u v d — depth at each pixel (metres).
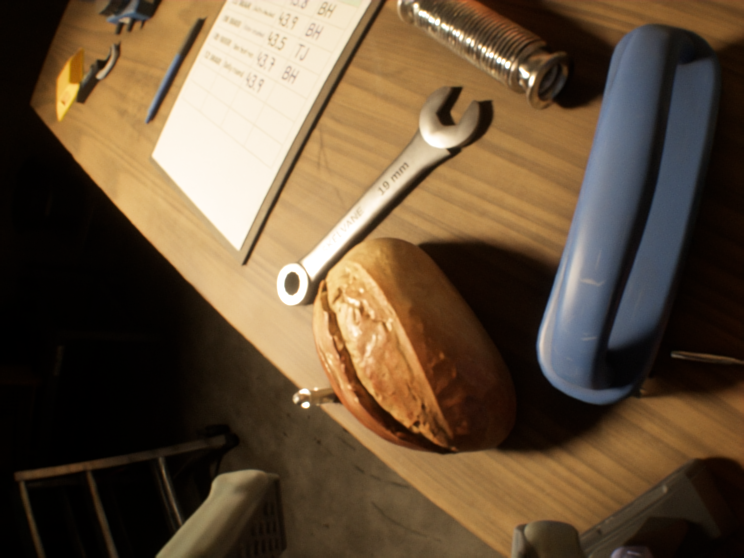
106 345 2.423
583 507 0.283
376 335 0.284
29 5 1.532
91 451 2.505
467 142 0.350
